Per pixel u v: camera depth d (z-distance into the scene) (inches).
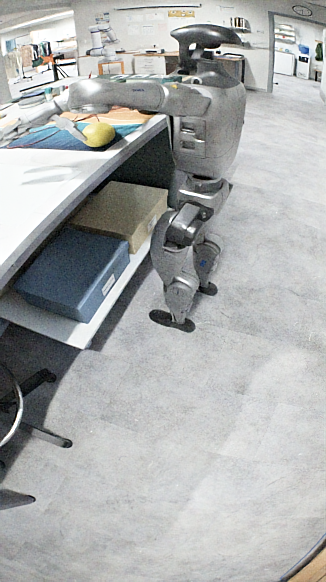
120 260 46.63
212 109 20.79
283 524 29.71
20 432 43.32
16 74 199.48
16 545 25.46
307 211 74.13
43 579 17.40
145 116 33.39
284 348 51.89
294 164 89.21
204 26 14.72
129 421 45.15
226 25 108.19
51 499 35.17
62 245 46.38
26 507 33.30
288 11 76.91
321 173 86.44
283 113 123.25
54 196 23.29
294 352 51.26
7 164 27.65
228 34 14.96
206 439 42.71
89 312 42.82
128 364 51.47
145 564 25.01
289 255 64.96
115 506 34.97
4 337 54.91
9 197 23.59
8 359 52.07
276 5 74.62
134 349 53.17
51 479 37.91
